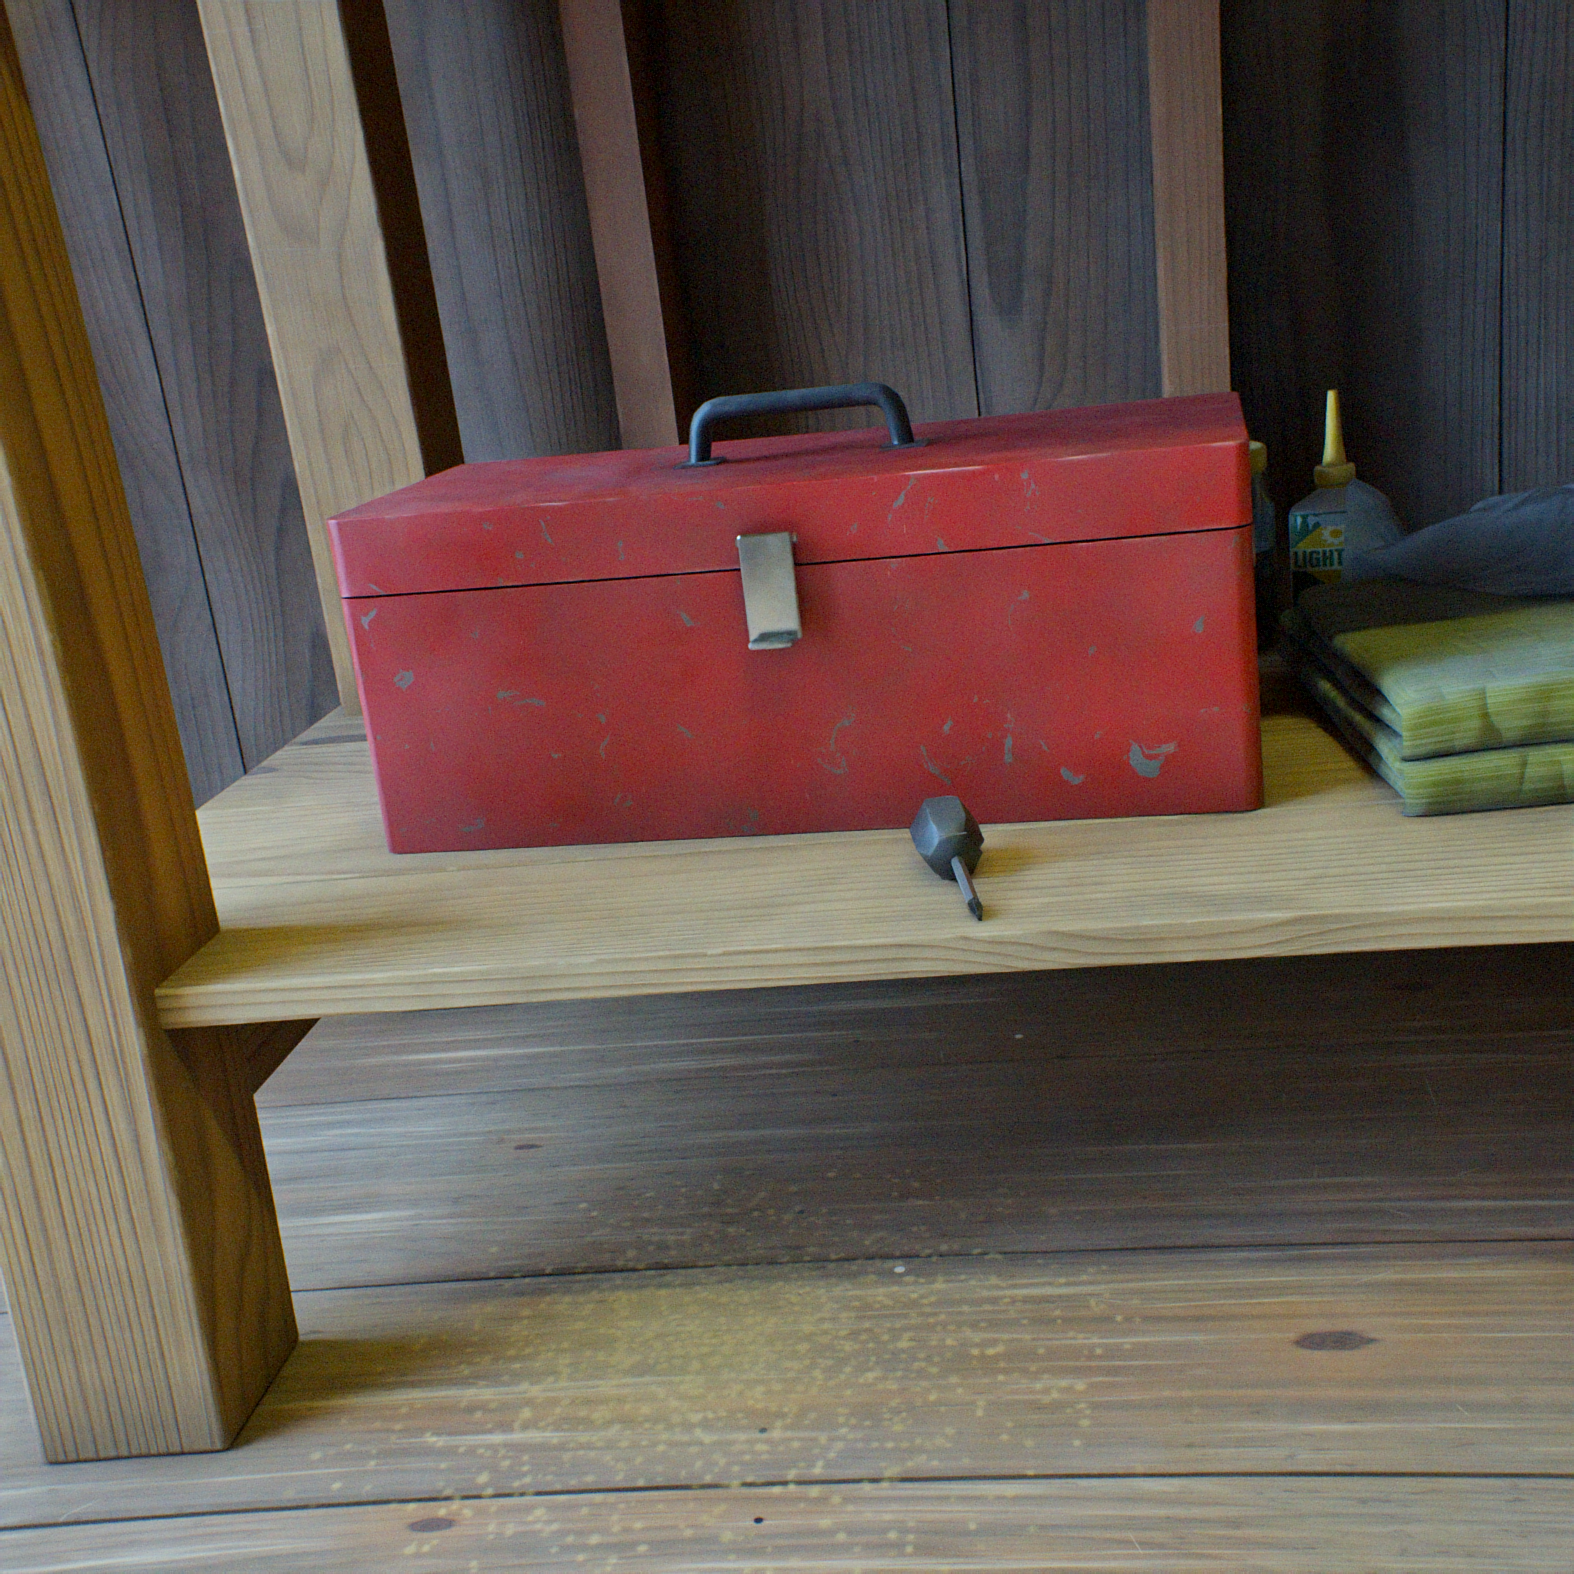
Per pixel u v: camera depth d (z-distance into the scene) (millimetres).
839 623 943
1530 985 1243
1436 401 1408
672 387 1374
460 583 971
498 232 1441
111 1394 911
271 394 1492
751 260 1428
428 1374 954
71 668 821
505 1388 934
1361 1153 1059
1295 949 809
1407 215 1376
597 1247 1049
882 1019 1295
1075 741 940
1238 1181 1043
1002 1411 873
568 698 979
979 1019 1278
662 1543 815
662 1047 1291
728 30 1386
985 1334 931
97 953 850
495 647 978
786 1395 902
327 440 1289
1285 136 1369
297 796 1156
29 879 843
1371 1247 970
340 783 1174
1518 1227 977
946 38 1373
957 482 914
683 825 988
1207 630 914
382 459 1288
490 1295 1016
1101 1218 1020
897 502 922
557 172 1425
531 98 1413
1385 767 949
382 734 1002
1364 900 811
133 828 861
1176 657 920
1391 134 1363
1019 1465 837
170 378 1497
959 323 1425
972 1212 1040
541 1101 1233
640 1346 954
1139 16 1357
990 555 921
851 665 949
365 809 1113
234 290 1473
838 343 1438
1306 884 835
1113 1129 1112
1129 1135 1104
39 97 1450
